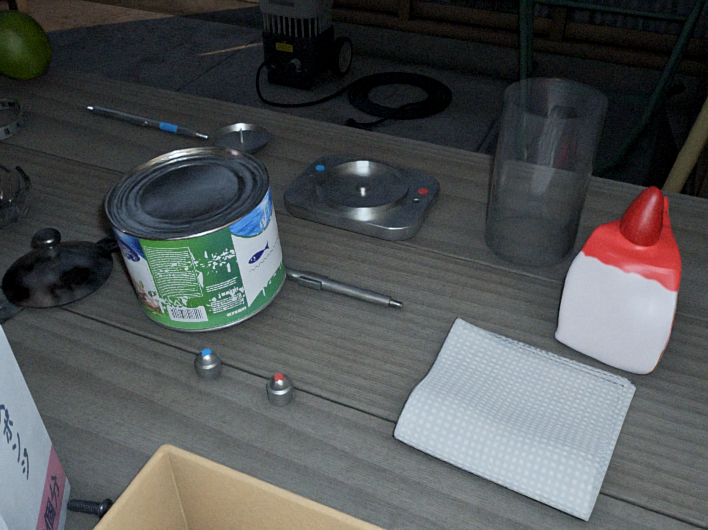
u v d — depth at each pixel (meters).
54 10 3.383
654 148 1.894
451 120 2.456
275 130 0.682
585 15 2.577
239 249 0.427
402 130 2.397
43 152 0.650
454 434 0.375
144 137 0.671
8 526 0.277
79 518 0.352
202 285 0.430
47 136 0.673
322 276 0.494
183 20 3.269
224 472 0.280
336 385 0.422
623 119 2.020
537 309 0.475
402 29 2.811
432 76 2.757
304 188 0.575
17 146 0.661
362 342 0.451
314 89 2.662
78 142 0.663
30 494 0.304
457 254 0.524
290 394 0.408
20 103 0.702
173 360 0.438
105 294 0.488
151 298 0.447
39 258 0.486
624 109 2.072
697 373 0.429
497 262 0.516
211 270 0.424
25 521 0.295
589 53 2.569
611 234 0.431
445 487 0.366
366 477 0.371
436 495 0.362
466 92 2.639
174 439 0.390
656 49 2.513
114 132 0.679
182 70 2.806
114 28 3.186
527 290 0.491
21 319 0.468
